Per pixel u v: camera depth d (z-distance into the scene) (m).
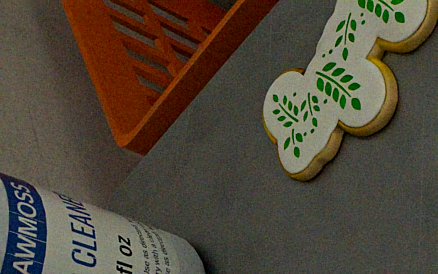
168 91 0.669
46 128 0.792
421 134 0.408
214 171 0.510
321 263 0.435
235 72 0.517
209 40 0.648
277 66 0.492
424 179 0.401
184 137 0.537
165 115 0.682
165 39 0.908
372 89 0.425
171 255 0.476
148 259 0.463
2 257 0.409
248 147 0.494
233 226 0.487
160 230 0.495
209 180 0.511
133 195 0.561
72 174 0.770
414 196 0.403
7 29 0.866
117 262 0.449
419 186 0.403
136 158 0.856
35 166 0.743
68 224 0.438
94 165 0.801
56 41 0.913
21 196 0.428
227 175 0.501
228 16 0.638
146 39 1.057
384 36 0.428
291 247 0.452
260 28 0.510
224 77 0.523
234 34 0.648
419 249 0.395
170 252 0.477
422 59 0.418
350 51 0.441
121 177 0.816
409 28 0.417
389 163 0.418
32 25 0.904
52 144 0.781
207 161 0.516
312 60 0.460
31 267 0.418
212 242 0.497
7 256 0.411
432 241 0.390
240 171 0.494
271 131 0.471
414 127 0.412
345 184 0.436
